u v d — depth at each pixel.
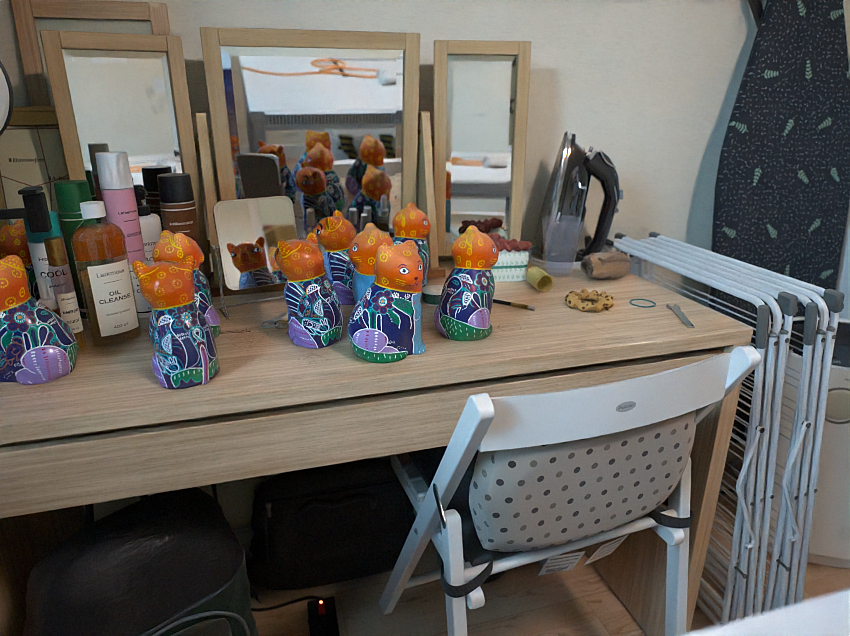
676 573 1.012
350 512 1.386
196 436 0.763
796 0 1.355
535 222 1.441
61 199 0.926
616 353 0.900
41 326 0.760
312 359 0.849
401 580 1.147
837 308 0.997
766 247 1.491
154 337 0.746
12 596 0.940
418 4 1.201
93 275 0.849
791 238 1.508
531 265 1.329
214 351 0.778
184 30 1.100
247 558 1.507
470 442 0.724
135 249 0.965
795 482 1.098
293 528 1.345
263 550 1.378
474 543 0.907
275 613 1.347
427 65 1.246
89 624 0.829
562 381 0.903
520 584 1.428
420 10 1.206
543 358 0.864
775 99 1.399
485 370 0.842
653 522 0.976
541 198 1.424
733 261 1.205
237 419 0.776
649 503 0.911
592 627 1.310
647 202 1.513
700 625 1.314
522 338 0.924
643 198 1.506
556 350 0.879
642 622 1.297
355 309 0.838
